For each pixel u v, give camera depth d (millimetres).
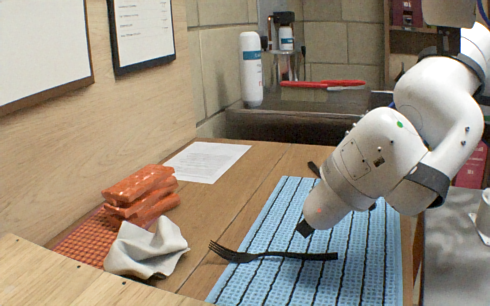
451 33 247
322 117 1028
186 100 980
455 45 248
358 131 372
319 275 459
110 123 703
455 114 351
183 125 978
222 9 1179
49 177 560
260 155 887
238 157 882
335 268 469
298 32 2210
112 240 562
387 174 355
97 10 617
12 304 262
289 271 473
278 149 918
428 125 376
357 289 424
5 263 320
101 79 662
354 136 375
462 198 784
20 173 499
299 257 489
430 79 367
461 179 2005
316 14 2273
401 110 402
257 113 1095
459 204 759
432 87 364
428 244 636
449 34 248
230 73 1294
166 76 876
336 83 1107
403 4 1848
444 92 358
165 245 491
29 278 300
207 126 1166
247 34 1048
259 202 667
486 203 613
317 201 410
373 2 2099
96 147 670
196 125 1104
